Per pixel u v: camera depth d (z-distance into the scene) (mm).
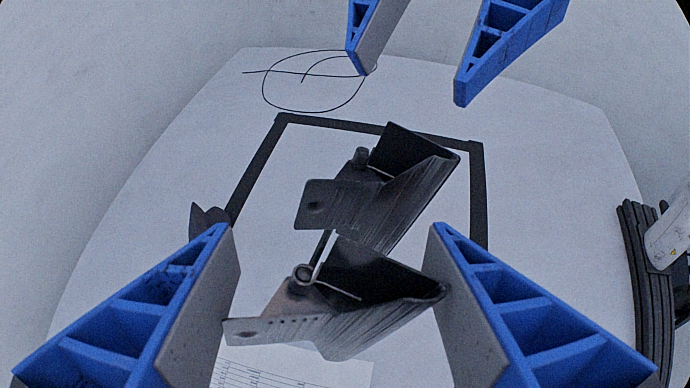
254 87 717
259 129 616
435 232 88
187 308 57
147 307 54
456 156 109
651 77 768
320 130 604
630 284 364
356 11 114
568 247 423
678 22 395
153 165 572
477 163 539
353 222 139
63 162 467
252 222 480
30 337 362
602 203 472
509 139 579
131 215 496
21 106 320
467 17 996
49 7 291
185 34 748
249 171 546
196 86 875
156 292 66
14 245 346
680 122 796
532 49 996
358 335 88
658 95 803
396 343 362
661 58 655
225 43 955
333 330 89
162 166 568
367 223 139
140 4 543
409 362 346
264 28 1182
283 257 442
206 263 72
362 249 71
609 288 368
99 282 413
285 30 1259
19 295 350
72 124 471
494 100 663
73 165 497
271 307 76
